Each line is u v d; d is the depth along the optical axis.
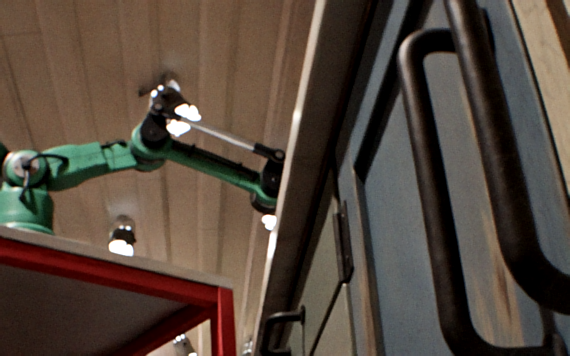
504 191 0.204
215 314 0.985
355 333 0.596
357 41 0.530
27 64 3.036
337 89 0.596
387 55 0.460
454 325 0.254
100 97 3.339
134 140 1.129
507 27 0.279
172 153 1.147
